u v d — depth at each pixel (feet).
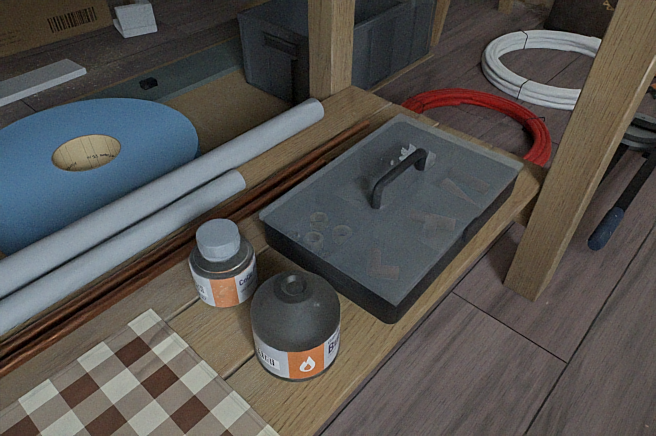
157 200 2.088
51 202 2.764
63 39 5.155
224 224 1.703
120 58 4.859
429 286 1.870
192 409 1.506
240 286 1.733
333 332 1.505
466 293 2.748
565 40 4.995
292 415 1.498
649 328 2.595
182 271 1.915
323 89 2.982
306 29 4.643
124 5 5.530
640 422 2.230
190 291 1.843
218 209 2.185
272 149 2.525
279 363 1.517
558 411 2.259
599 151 2.033
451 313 2.647
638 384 2.363
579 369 2.415
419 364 2.422
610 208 3.285
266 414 1.500
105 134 3.267
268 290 1.485
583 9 5.006
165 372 1.596
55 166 3.004
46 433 1.455
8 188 2.849
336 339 1.566
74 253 1.897
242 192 2.270
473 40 5.251
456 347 2.494
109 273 1.906
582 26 5.086
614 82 1.865
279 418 1.491
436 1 4.529
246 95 4.327
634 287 2.795
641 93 1.901
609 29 1.789
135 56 4.896
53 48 4.995
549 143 3.666
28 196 2.799
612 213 2.983
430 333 2.553
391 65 4.440
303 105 2.607
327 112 2.797
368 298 1.709
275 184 2.279
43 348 1.638
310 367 1.535
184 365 1.614
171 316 1.768
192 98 4.277
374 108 2.833
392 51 4.352
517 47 5.043
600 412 2.259
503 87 4.410
